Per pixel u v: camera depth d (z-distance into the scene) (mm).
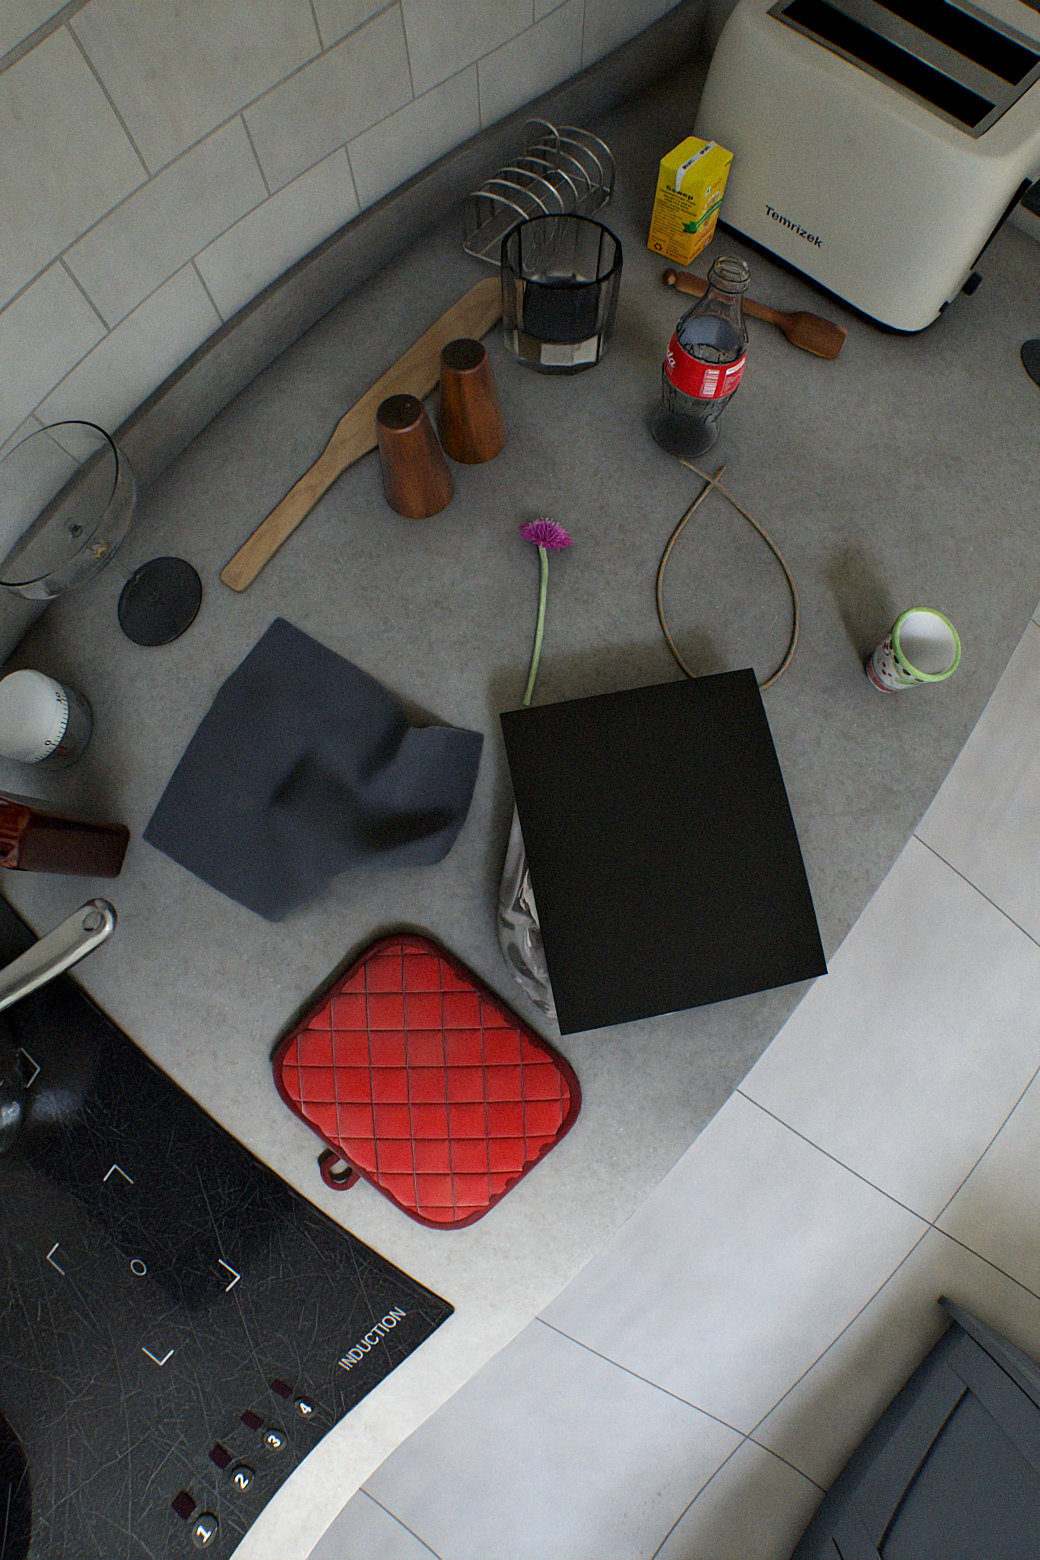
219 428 534
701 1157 1279
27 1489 387
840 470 526
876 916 1356
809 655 499
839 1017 1323
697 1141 1284
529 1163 432
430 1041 444
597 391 537
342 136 423
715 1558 1113
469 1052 443
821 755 487
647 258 564
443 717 492
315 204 460
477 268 561
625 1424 1167
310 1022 448
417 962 453
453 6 399
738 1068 452
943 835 1383
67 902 469
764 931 422
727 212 543
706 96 456
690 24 588
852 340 550
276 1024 457
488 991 454
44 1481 388
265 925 468
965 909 1357
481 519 517
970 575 512
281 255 476
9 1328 404
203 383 497
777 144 446
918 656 473
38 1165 428
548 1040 456
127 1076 443
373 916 469
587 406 534
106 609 507
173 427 503
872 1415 1160
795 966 416
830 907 469
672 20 565
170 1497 385
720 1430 1161
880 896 1363
